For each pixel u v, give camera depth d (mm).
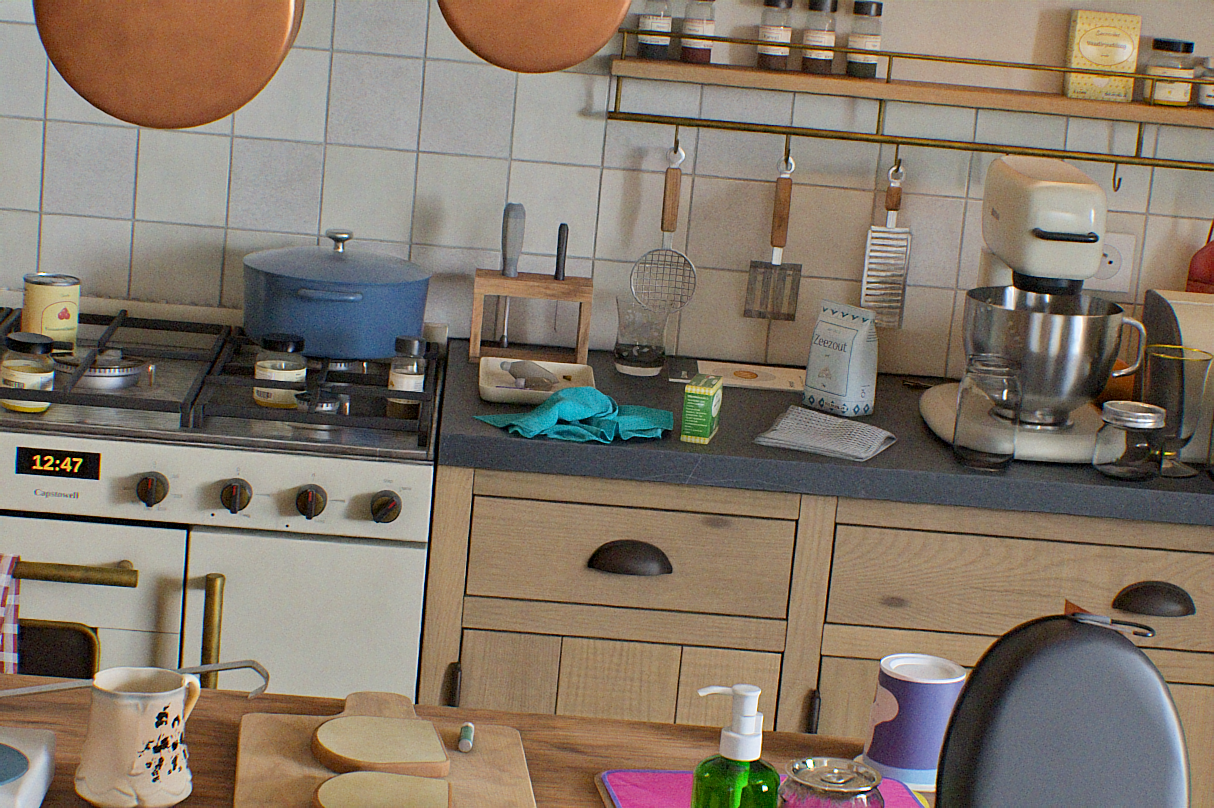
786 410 3723
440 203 3959
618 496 3459
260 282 3725
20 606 3430
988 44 3950
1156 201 3995
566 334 4004
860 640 3510
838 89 3858
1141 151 3937
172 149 3928
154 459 3405
